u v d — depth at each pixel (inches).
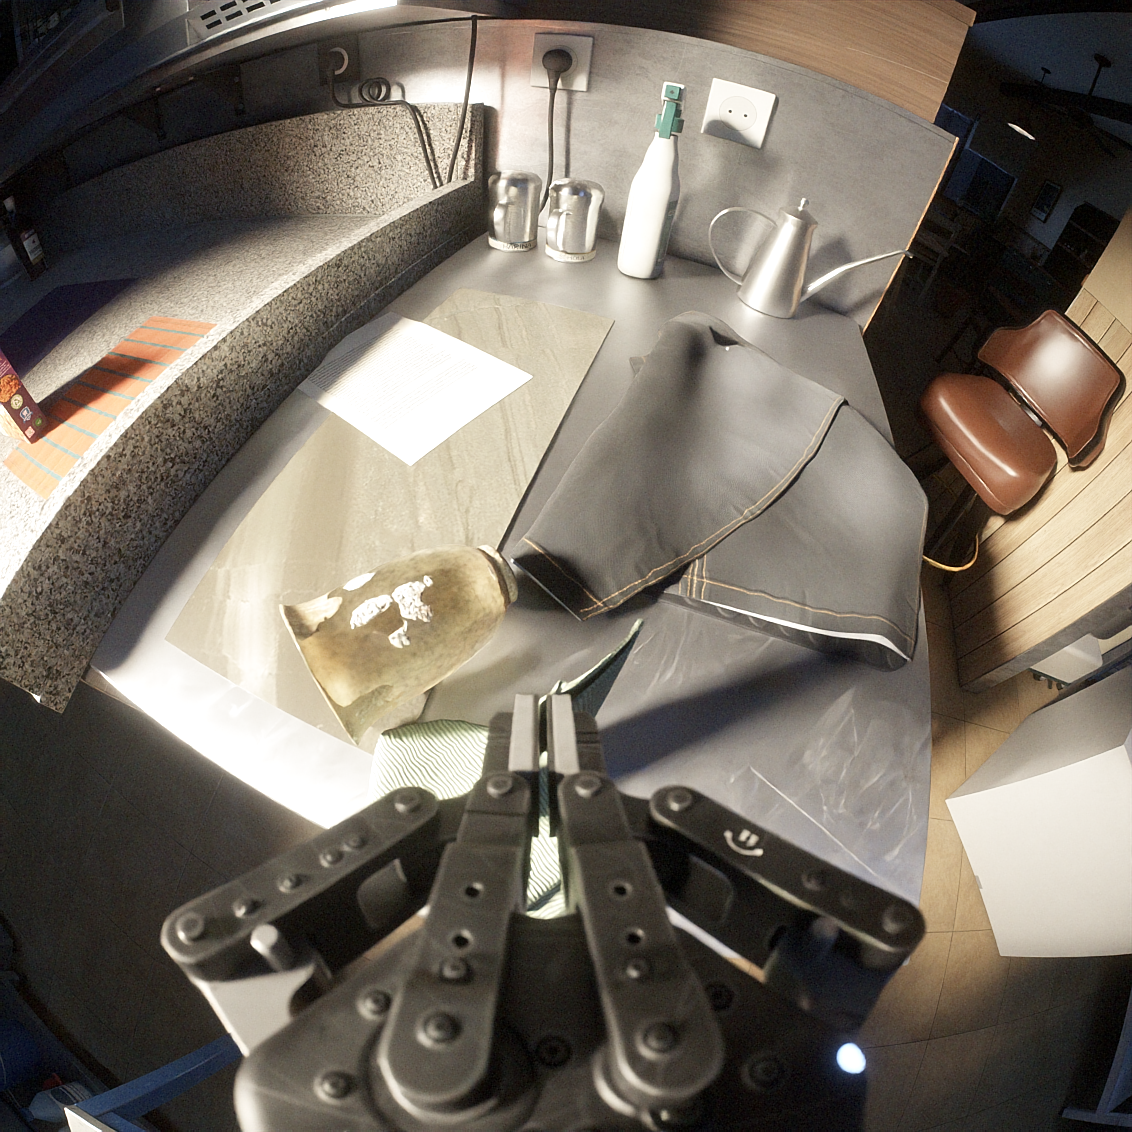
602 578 11.32
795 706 10.80
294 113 20.15
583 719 4.95
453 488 13.14
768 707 10.74
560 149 21.12
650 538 12.08
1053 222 103.03
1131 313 24.20
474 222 24.99
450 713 9.96
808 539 13.39
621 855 2.69
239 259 21.87
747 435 14.89
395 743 9.10
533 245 22.83
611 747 9.94
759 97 15.52
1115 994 20.24
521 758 4.02
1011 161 107.21
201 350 11.74
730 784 9.68
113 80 9.30
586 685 7.54
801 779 9.82
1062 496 36.84
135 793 32.24
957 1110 18.18
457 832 3.27
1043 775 28.33
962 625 51.48
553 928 2.35
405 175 22.79
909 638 11.84
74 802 29.46
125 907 25.73
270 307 13.61
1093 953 17.73
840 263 21.72
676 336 16.17
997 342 36.60
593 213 20.11
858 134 15.34
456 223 23.11
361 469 13.21
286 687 9.62
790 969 2.12
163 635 9.80
